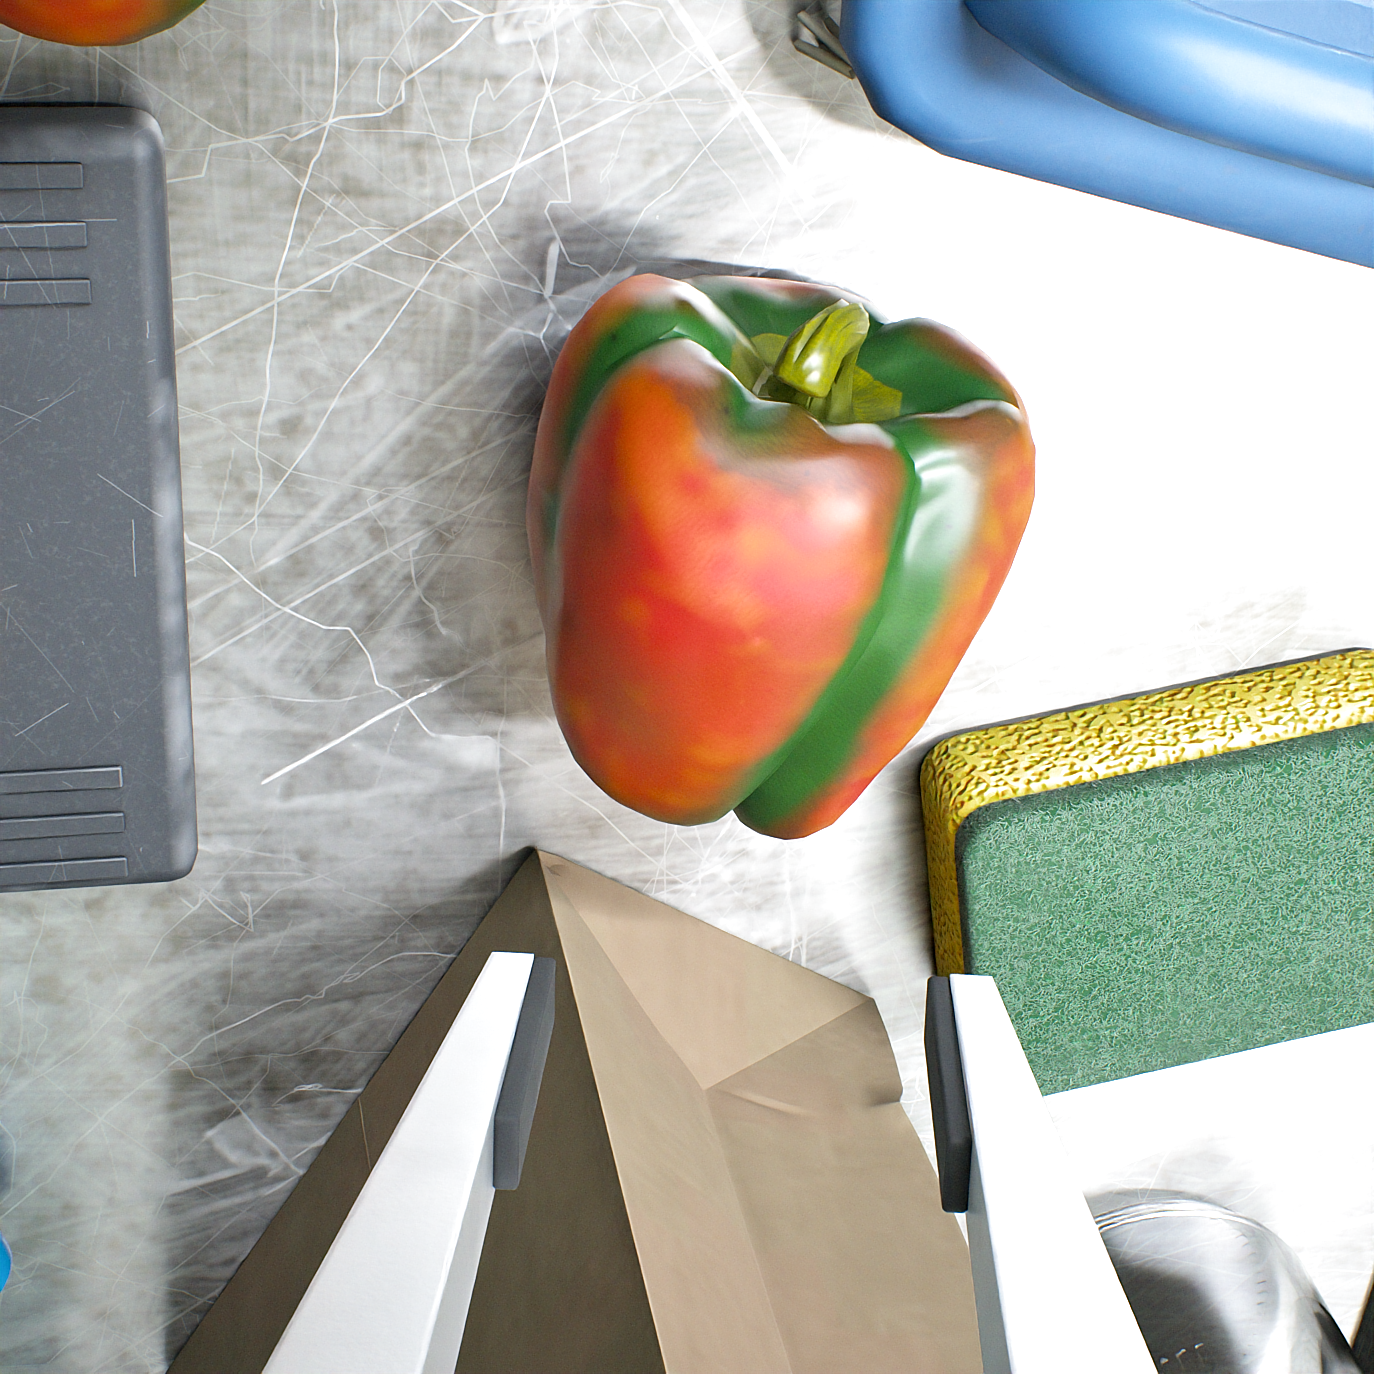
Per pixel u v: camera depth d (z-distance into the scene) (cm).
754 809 43.2
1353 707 48.5
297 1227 50.8
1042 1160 19.8
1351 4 39.9
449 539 45.4
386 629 46.0
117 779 44.5
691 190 43.1
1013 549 41.0
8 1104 49.5
